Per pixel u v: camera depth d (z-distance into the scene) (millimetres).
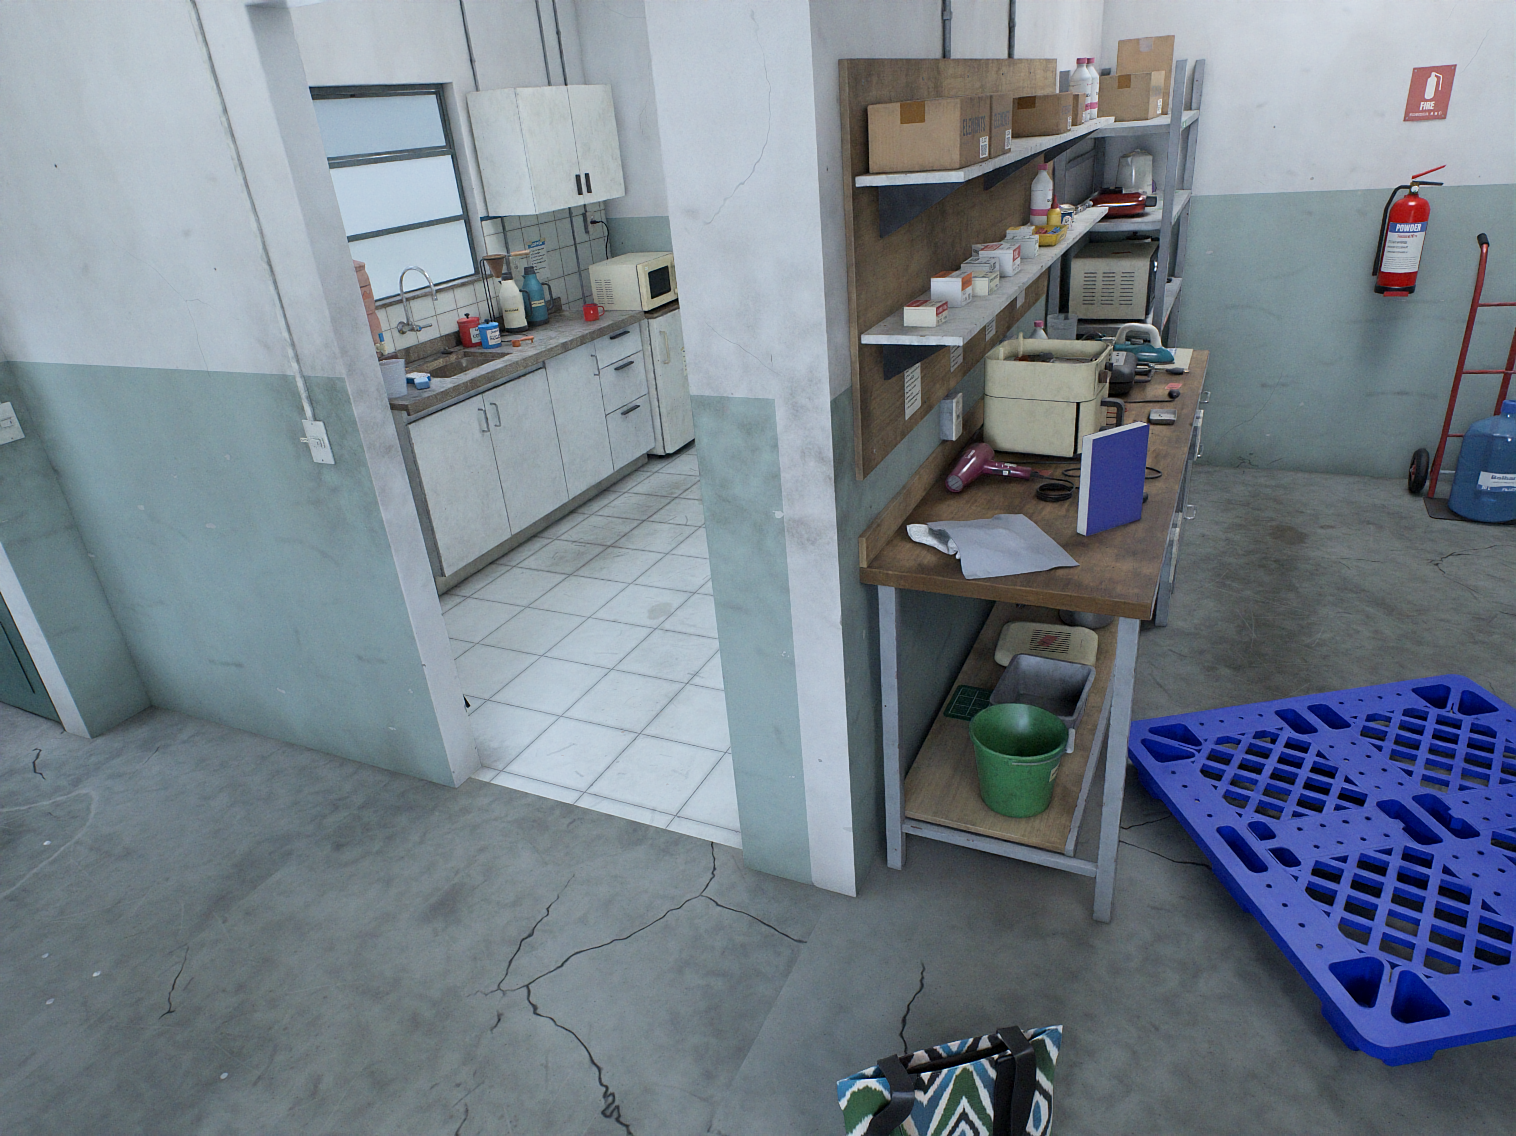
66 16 2342
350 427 2532
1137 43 4046
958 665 3231
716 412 2038
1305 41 4064
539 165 4732
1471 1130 1822
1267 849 2334
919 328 1986
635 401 5394
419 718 2948
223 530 2966
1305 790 2510
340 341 2435
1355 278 4343
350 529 2708
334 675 3043
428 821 2887
